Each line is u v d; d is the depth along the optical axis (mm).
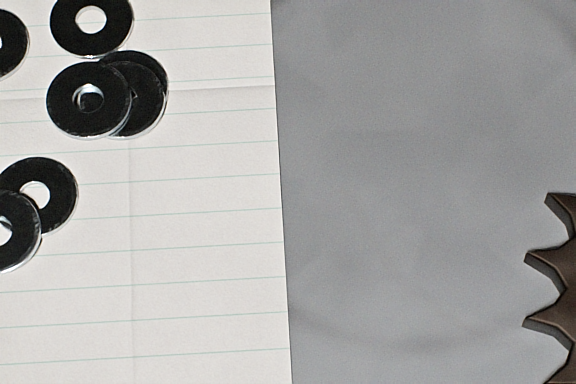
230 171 359
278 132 363
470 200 357
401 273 351
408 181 359
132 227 355
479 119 364
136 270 351
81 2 372
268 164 360
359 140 363
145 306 348
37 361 344
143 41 371
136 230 354
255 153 361
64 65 369
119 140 360
